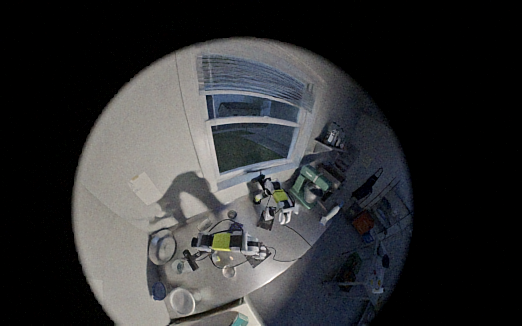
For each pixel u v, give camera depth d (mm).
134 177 299
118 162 195
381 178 721
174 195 538
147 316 190
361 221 1254
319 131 647
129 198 340
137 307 178
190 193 600
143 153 263
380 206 822
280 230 765
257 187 930
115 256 221
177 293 349
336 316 582
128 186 300
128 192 318
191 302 326
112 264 180
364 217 1166
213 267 595
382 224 824
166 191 483
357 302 567
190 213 739
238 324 300
